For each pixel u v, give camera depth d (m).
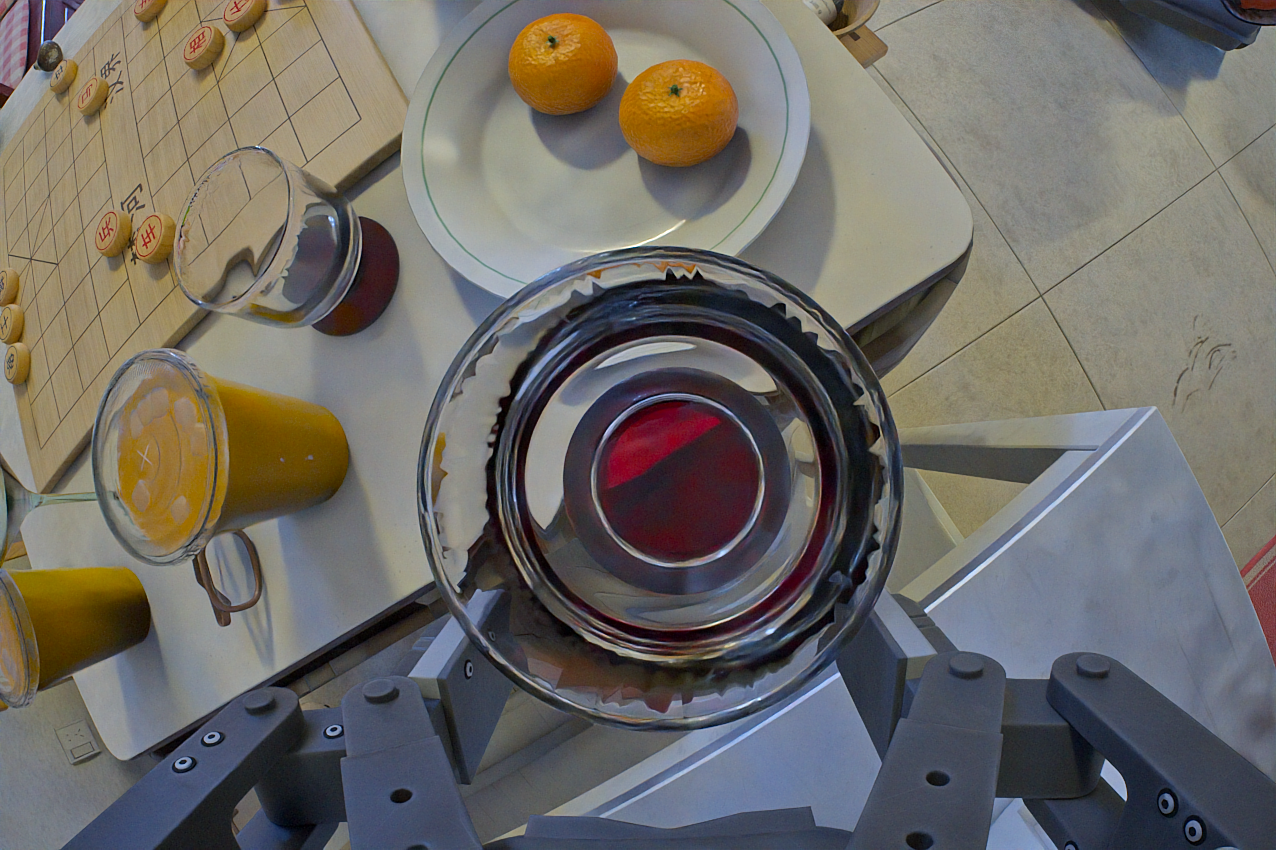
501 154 0.324
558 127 0.320
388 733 0.071
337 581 0.340
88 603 0.307
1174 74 0.903
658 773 0.312
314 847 0.072
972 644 0.272
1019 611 0.269
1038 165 0.954
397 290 0.339
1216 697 0.246
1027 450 0.371
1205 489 0.887
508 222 0.320
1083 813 0.063
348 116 0.337
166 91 0.368
